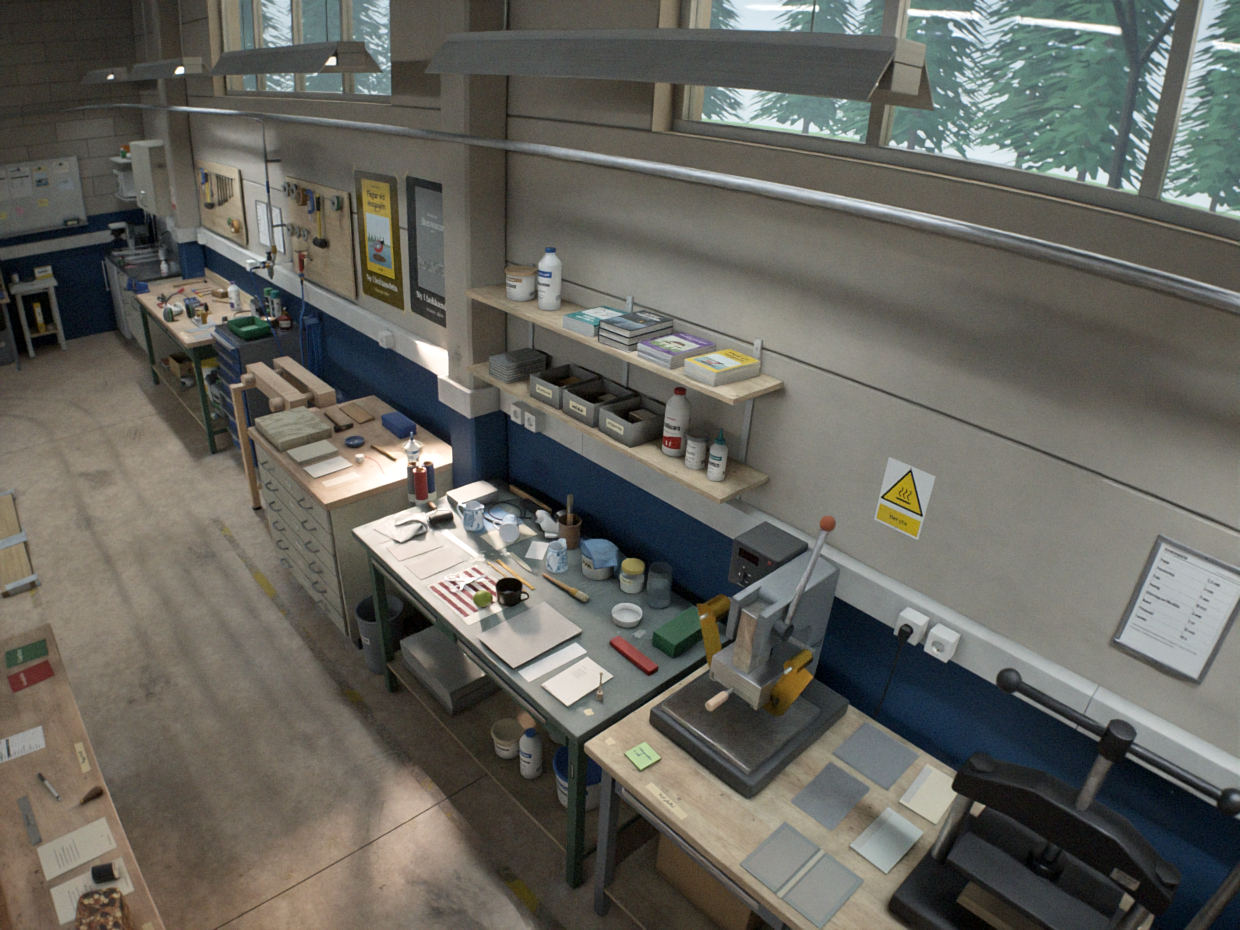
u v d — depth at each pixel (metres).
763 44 1.449
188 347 5.053
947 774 2.162
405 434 3.916
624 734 2.258
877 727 2.328
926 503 2.112
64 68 6.555
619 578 2.961
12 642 2.445
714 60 1.507
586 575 2.954
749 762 2.079
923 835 1.967
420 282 3.811
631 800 2.128
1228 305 1.221
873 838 1.949
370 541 3.072
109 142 7.149
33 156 6.678
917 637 2.119
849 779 2.138
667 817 2.006
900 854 1.904
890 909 1.759
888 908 1.768
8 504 4.592
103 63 6.794
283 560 4.177
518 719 3.197
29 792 1.915
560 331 2.676
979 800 1.652
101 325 7.797
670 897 2.498
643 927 2.398
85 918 1.507
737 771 2.080
